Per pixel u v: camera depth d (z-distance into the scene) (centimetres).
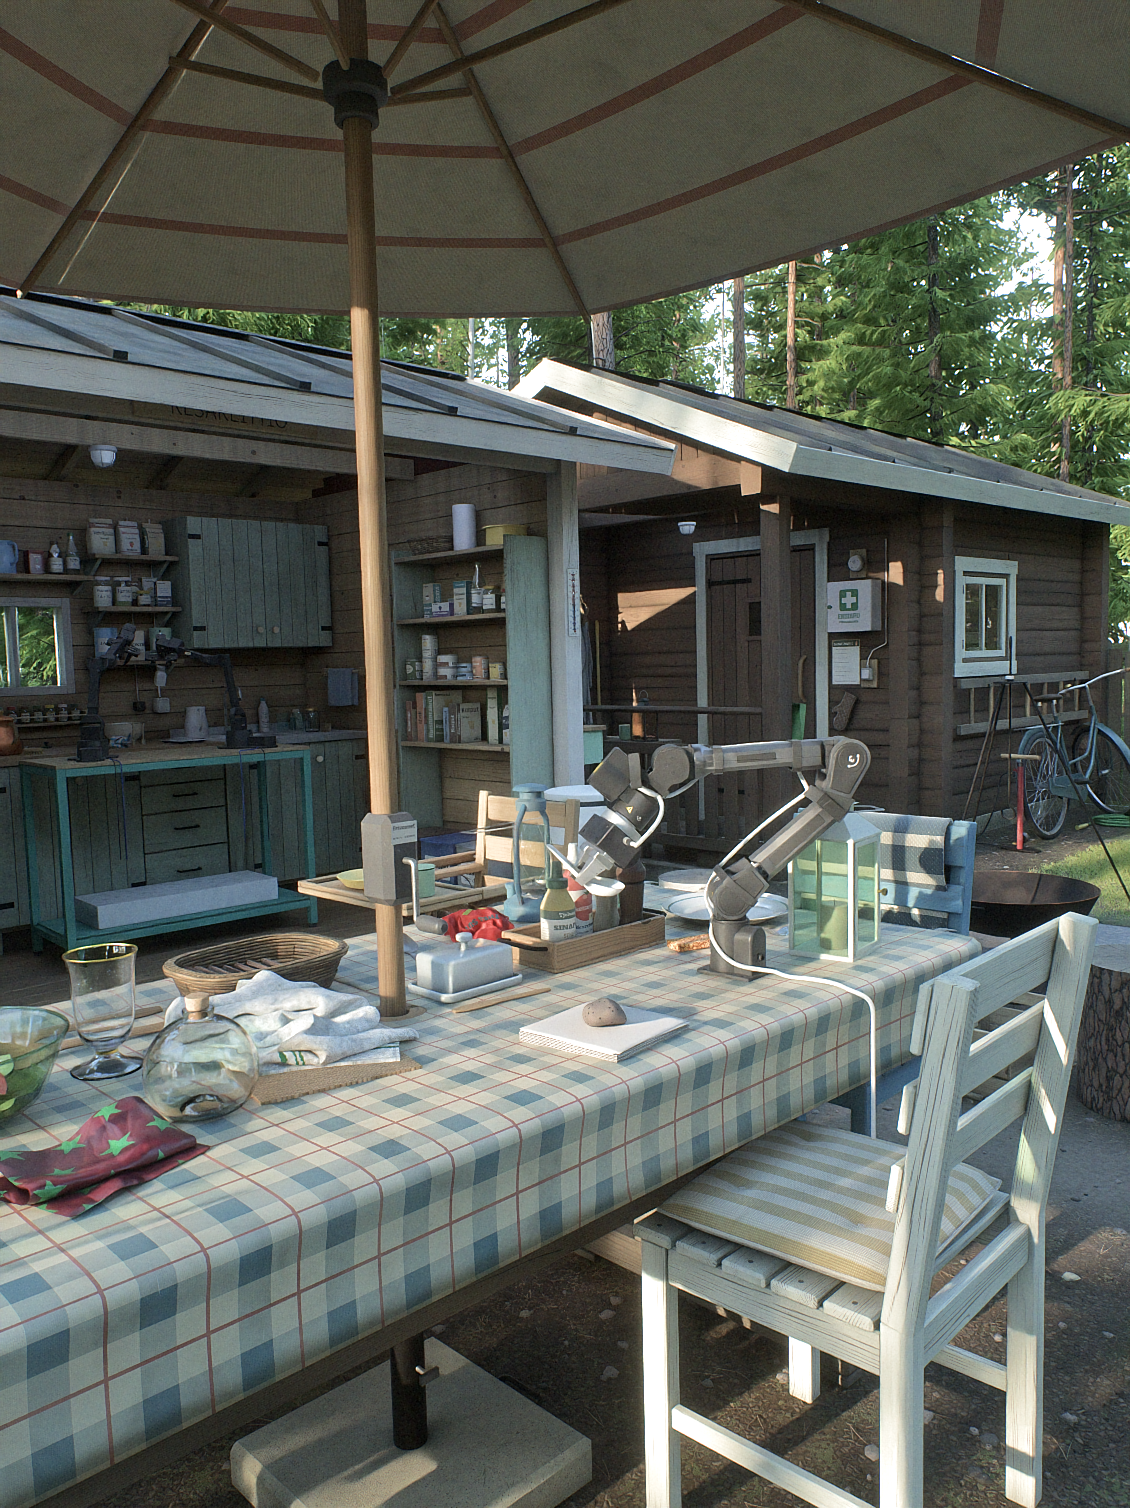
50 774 475.6
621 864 178.0
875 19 172.5
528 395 690.7
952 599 715.4
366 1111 131.3
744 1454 154.7
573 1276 234.6
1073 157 193.9
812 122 195.4
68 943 476.3
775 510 612.2
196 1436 144.7
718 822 696.1
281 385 373.8
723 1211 157.0
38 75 184.0
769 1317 149.7
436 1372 170.7
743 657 818.7
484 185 228.2
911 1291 134.6
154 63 190.9
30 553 555.9
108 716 600.1
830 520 759.2
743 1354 207.1
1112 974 301.8
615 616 904.5
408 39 149.8
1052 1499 169.8
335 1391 187.3
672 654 866.4
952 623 716.9
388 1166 116.9
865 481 611.9
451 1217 121.6
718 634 833.0
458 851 530.6
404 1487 165.0
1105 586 880.3
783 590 618.1
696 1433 160.2
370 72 153.8
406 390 438.0
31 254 235.4
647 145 208.8
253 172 217.5
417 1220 118.3
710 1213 157.7
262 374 392.7
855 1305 141.5
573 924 191.0
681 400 646.1
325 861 625.8
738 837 656.2
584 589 889.5
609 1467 179.0
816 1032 167.5
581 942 190.4
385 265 247.6
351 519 632.9
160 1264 99.4
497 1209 126.1
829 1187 160.9
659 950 200.1
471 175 224.9
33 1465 92.4
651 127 203.9
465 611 539.9
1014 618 805.3
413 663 568.0
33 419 459.7
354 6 154.6
